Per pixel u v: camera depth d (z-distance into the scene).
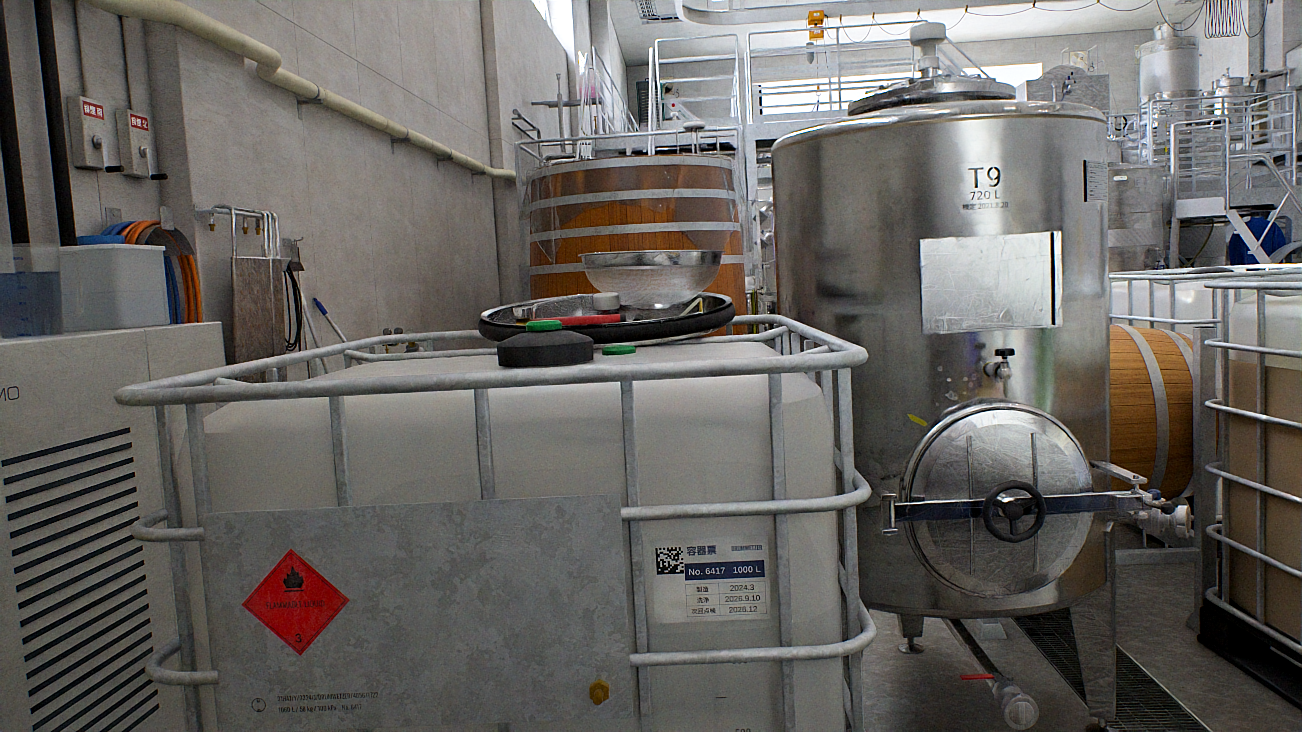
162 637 2.368
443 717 1.254
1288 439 2.664
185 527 1.347
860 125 2.306
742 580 1.260
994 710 2.739
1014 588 2.248
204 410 2.611
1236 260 11.941
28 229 3.051
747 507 1.222
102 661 2.139
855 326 2.369
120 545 2.222
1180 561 3.210
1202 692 2.779
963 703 2.793
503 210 9.933
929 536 2.237
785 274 2.591
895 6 21.496
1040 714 2.700
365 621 1.245
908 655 3.157
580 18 19.906
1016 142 2.222
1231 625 2.980
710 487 1.252
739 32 25.052
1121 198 10.674
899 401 2.323
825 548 1.318
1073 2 24.071
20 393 1.929
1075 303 2.313
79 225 3.424
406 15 7.325
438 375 1.223
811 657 1.237
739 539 1.255
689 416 1.254
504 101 10.083
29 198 3.180
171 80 3.892
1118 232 10.708
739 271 7.507
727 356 1.700
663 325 2.031
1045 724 2.641
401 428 1.268
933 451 2.222
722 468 1.251
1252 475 2.840
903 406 2.320
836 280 2.395
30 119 3.203
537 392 1.323
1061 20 25.331
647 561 1.262
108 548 2.176
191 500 1.302
